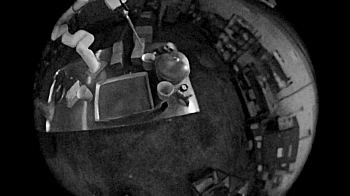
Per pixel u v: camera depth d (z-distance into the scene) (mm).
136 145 1131
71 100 317
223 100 1930
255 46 1468
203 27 3204
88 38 254
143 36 1539
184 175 1136
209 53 2535
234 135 1693
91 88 450
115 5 154
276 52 846
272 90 1391
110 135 1048
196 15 2792
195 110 630
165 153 1209
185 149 1313
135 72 599
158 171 1068
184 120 1485
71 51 1072
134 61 577
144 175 980
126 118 478
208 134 1519
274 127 1112
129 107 505
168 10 2000
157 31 2266
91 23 1744
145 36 1556
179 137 1360
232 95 2119
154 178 1002
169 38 2241
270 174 712
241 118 1952
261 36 1134
